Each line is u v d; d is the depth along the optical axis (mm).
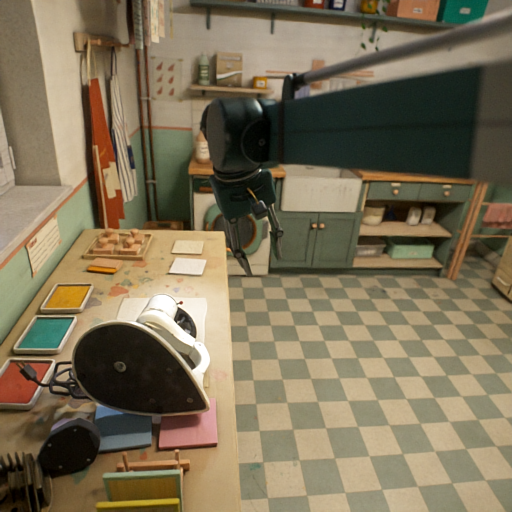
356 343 2518
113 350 811
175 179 3328
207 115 581
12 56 1273
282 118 488
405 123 304
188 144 3200
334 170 3256
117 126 2156
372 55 409
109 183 1881
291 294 2993
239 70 2842
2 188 1381
